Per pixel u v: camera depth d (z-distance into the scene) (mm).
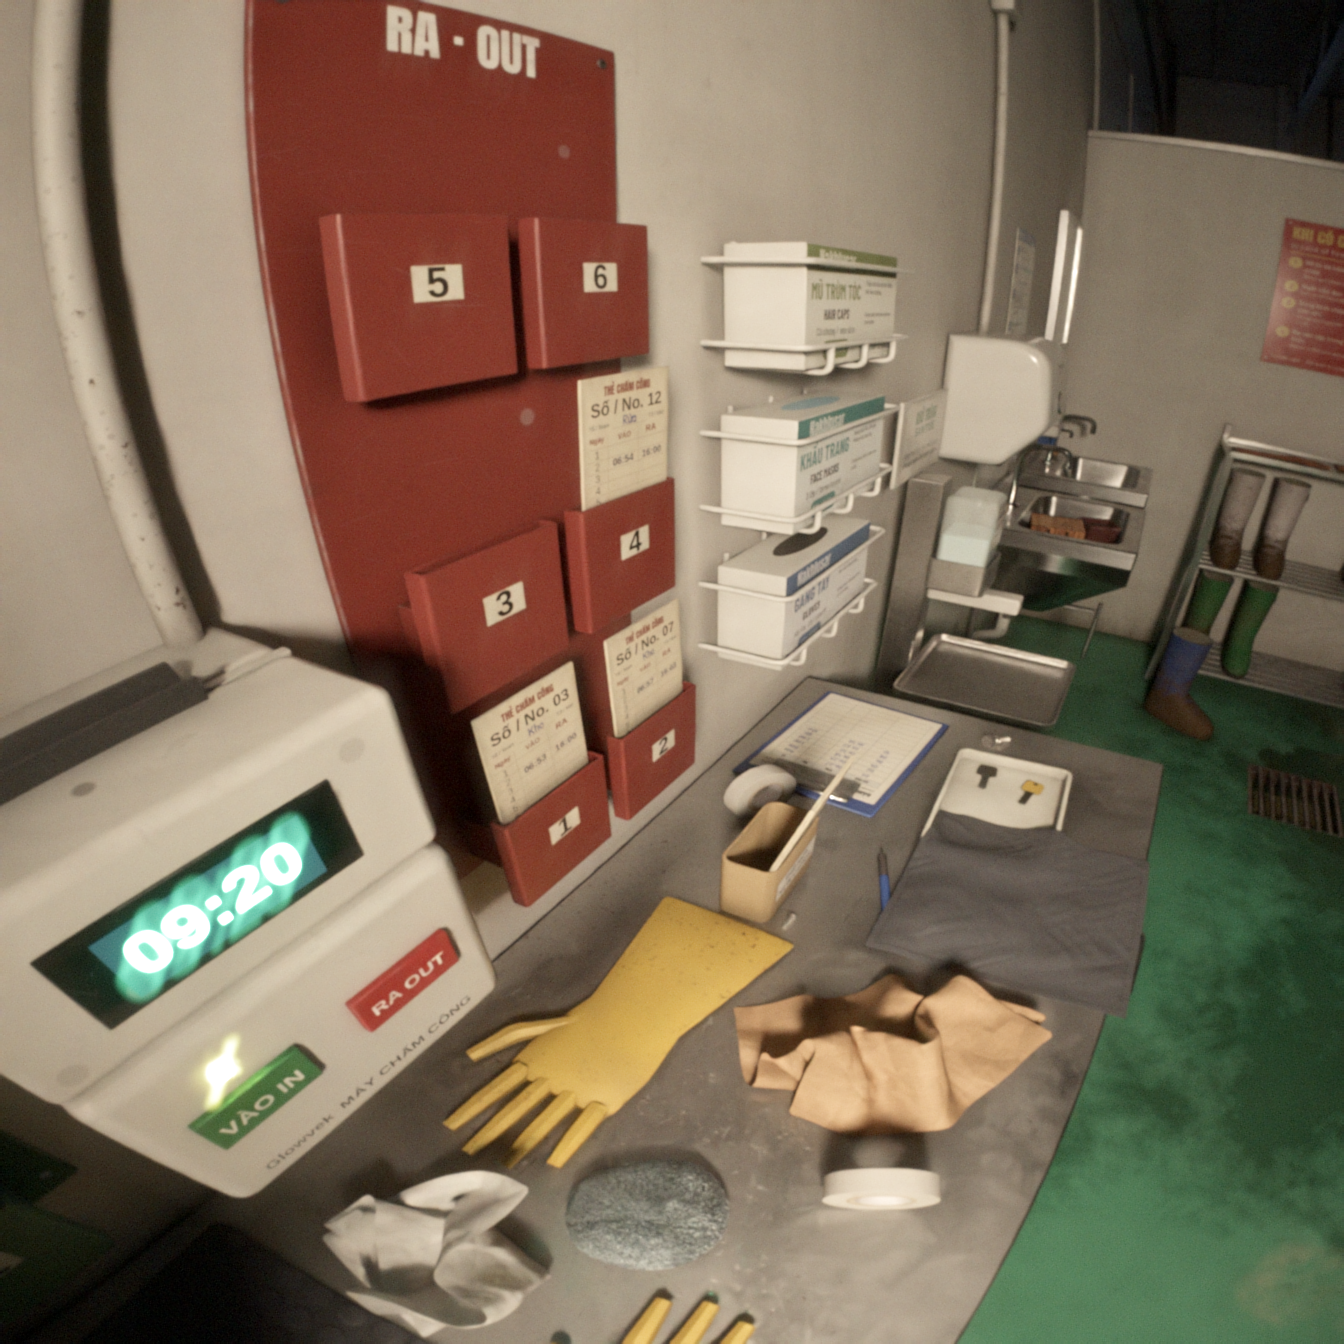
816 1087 488
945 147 872
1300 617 2475
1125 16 2333
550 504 495
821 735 942
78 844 190
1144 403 2356
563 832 523
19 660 256
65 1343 257
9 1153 267
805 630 777
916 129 772
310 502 345
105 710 245
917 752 908
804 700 1024
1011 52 998
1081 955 618
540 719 474
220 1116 239
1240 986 1386
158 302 247
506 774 462
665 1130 488
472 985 377
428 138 297
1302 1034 1244
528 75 318
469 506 435
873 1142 474
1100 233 2072
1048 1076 514
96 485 260
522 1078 516
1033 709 1125
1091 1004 573
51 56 140
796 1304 358
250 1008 249
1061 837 749
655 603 672
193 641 302
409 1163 453
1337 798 1942
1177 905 1624
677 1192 422
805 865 718
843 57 571
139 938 205
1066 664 1235
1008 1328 785
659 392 463
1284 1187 933
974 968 619
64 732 233
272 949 258
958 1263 377
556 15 313
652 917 678
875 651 1396
